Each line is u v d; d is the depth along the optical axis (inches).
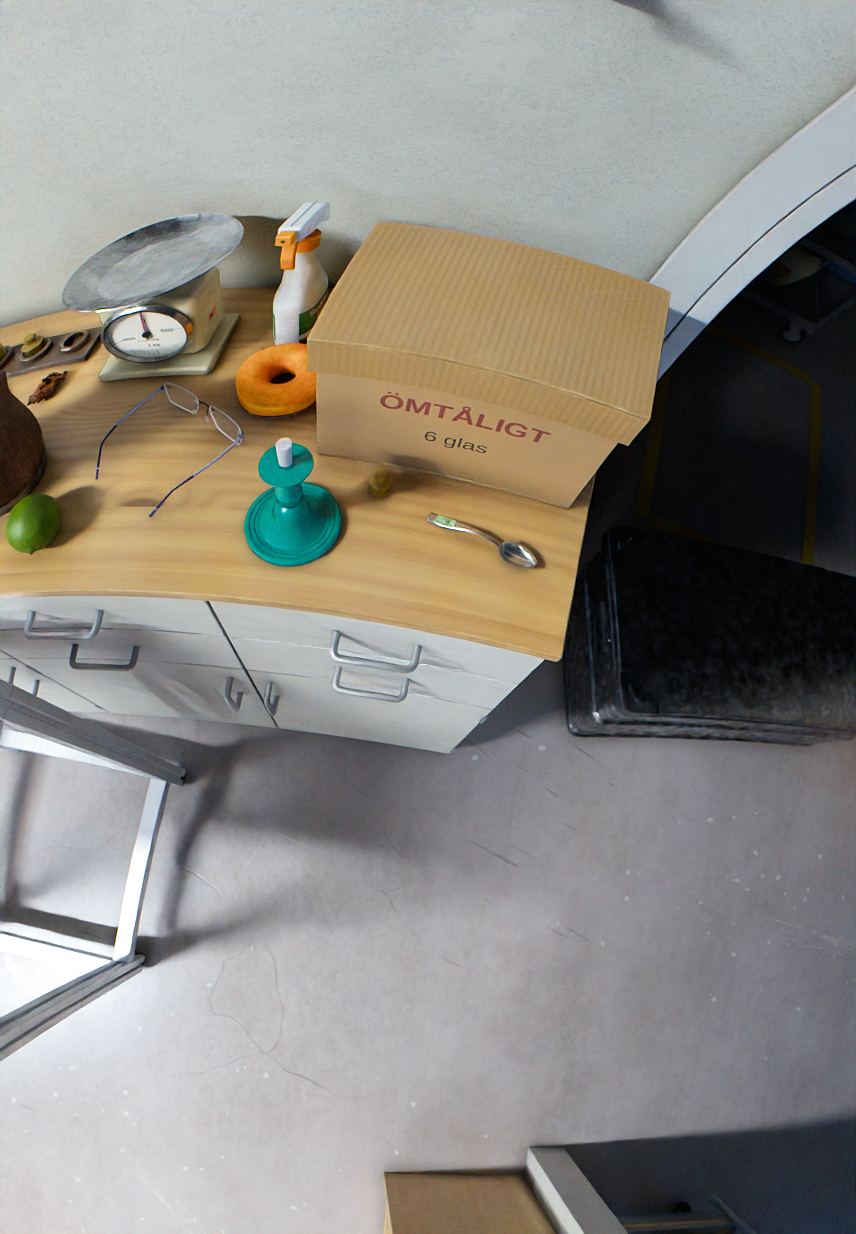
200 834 50.59
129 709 41.24
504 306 12.79
